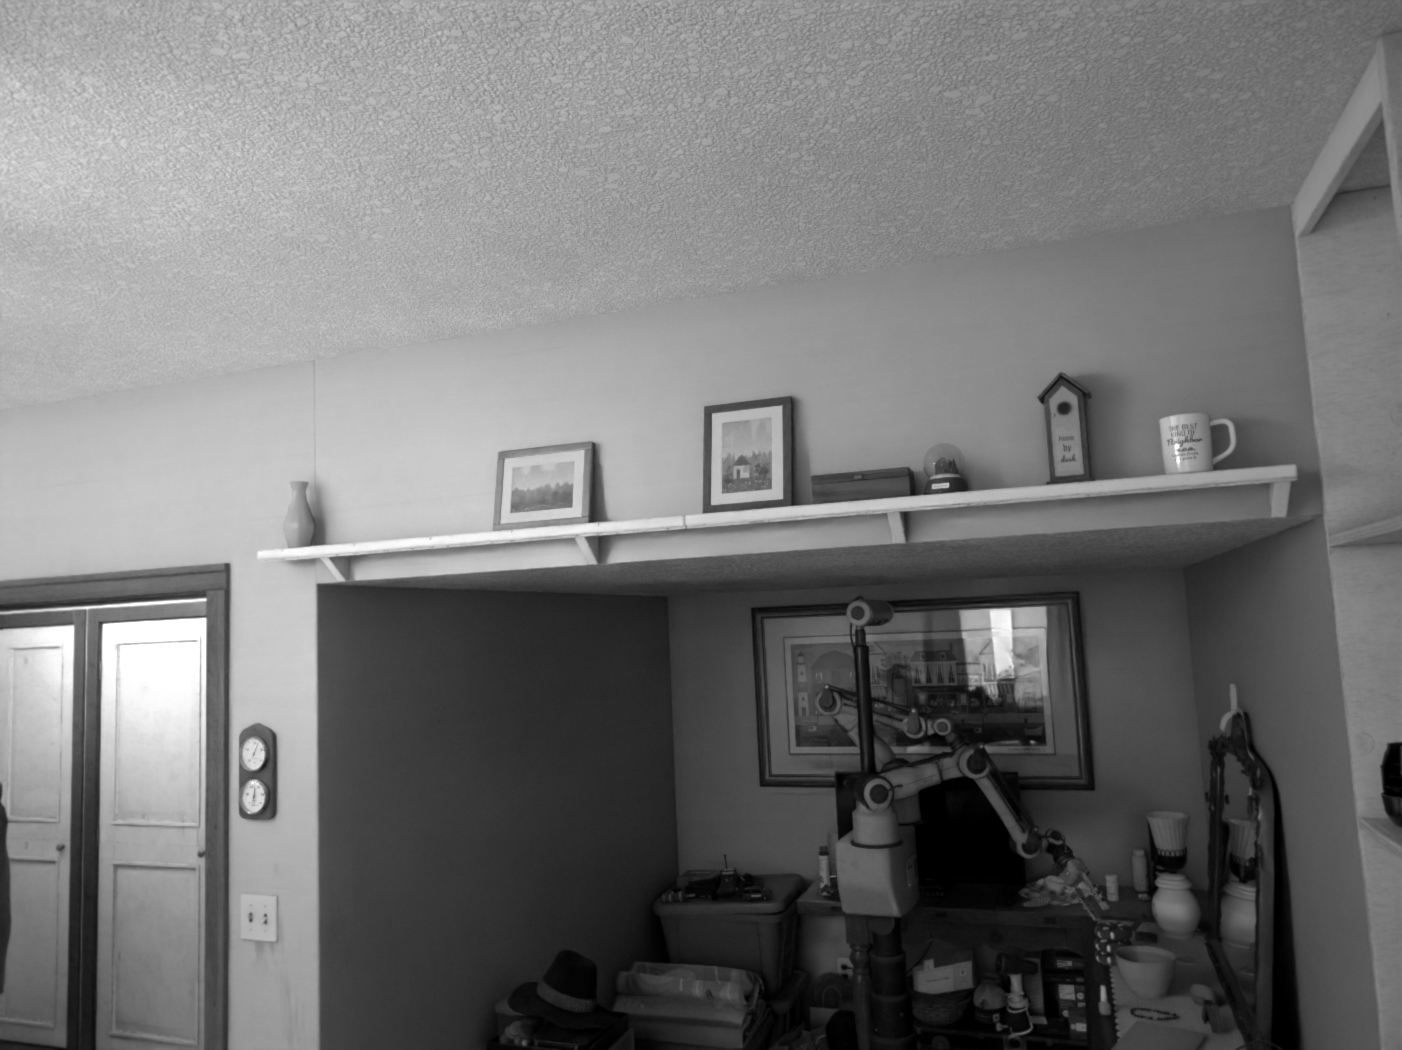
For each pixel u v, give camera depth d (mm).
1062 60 1375
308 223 1799
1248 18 1295
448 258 1994
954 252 2083
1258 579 2522
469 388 2494
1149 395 1964
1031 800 4248
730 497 2186
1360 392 1825
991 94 1456
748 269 2130
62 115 1403
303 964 2523
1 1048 4938
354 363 2619
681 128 1516
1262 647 2542
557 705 3763
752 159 1627
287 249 1913
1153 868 3989
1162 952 2972
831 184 1733
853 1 1223
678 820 4769
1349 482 1819
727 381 2264
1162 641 4127
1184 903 3366
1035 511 2019
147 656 4903
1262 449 1890
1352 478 1818
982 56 1356
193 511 2763
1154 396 1961
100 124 1431
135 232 1805
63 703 5064
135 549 2824
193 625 4820
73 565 2900
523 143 1540
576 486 2335
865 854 3353
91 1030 4811
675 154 1598
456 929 3062
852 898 3381
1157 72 1416
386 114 1438
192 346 2499
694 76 1374
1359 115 1470
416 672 2972
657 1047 3751
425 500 2511
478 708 3265
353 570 2568
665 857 4613
